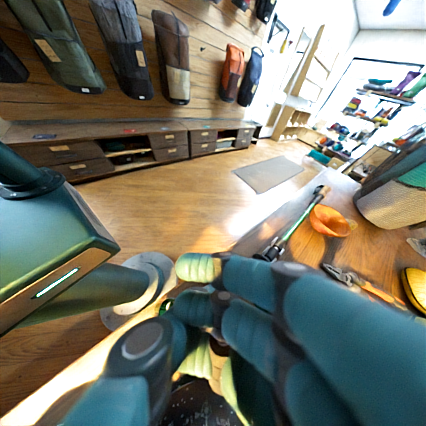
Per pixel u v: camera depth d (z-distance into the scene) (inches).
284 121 116.00
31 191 7.11
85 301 11.45
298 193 17.94
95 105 41.03
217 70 56.81
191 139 60.76
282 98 100.29
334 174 26.46
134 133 43.35
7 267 4.83
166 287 28.18
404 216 12.63
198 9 39.54
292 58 77.01
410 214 12.22
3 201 6.60
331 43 87.52
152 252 32.68
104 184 47.08
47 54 25.51
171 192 51.16
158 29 33.39
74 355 19.96
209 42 47.60
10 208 6.43
